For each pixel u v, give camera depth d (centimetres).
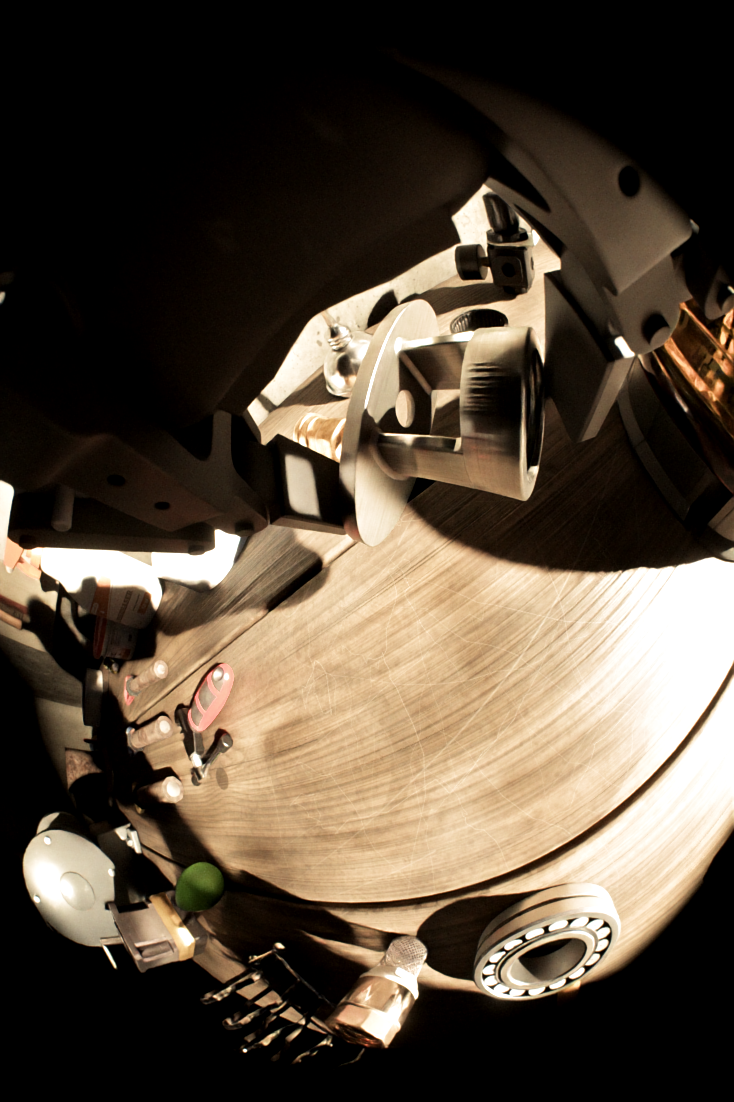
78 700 61.9
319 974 6.0
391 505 8.6
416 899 8.0
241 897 11.4
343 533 9.1
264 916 10.0
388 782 11.3
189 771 18.8
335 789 12.4
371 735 12.7
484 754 9.7
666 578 6.8
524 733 9.1
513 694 10.0
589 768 6.7
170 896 12.5
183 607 27.1
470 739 10.2
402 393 19.6
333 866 10.4
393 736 12.1
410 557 14.9
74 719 61.2
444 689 11.7
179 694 22.9
